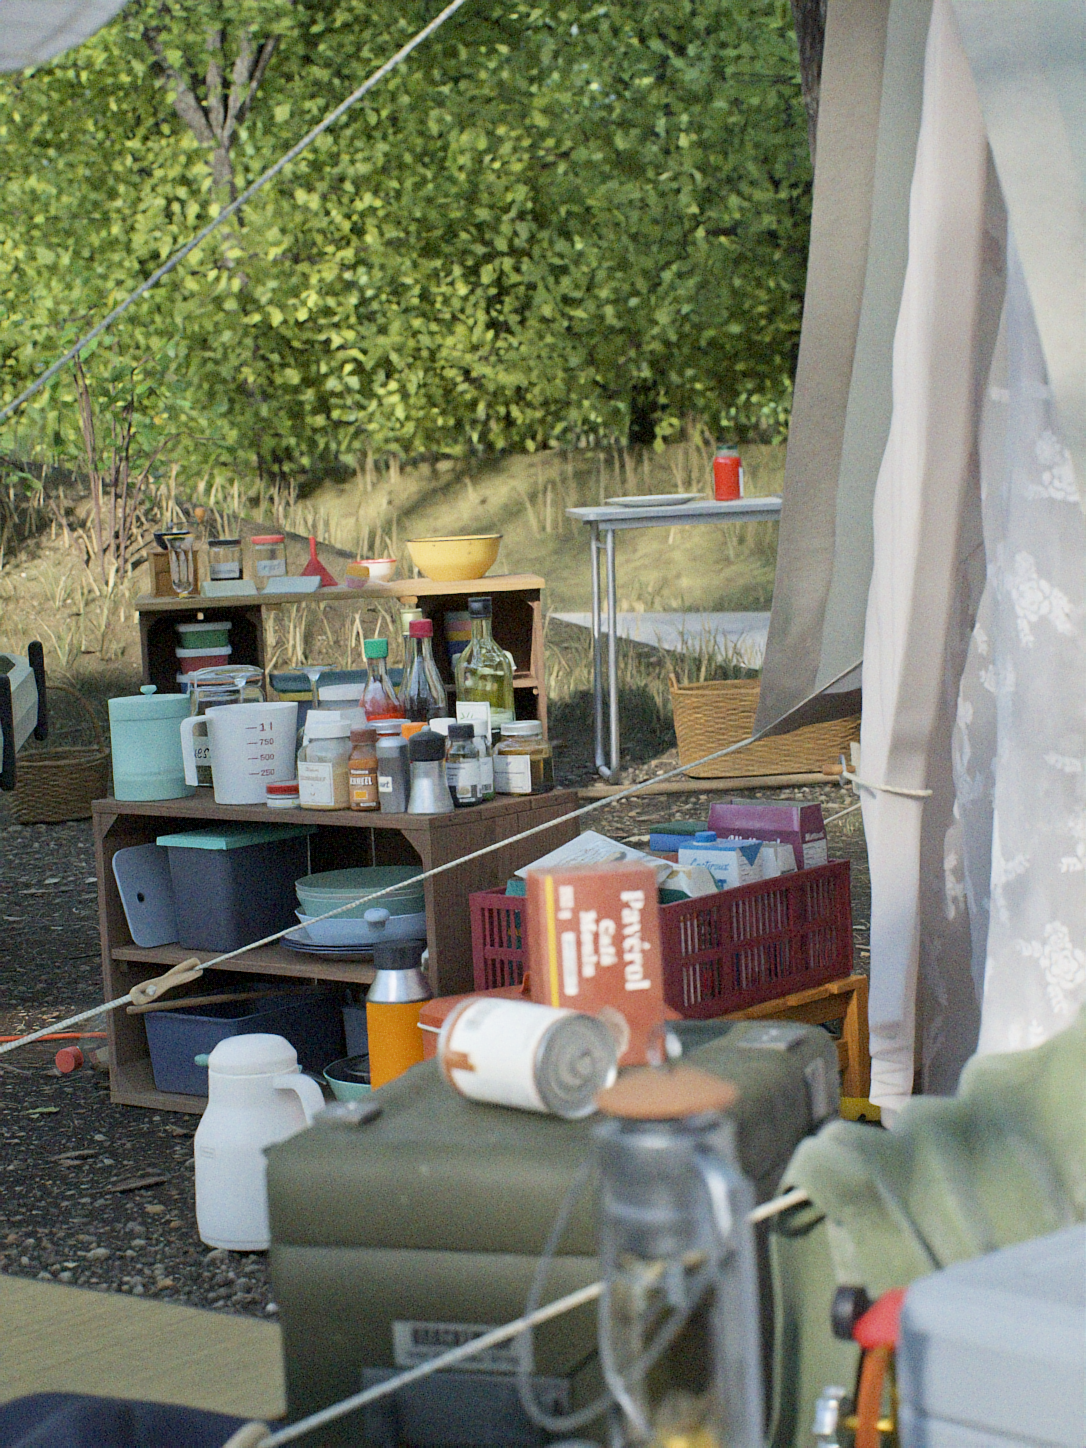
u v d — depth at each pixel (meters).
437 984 4.006
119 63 17.966
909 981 3.632
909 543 3.419
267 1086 3.572
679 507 7.812
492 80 17.653
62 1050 4.481
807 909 4.001
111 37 16.826
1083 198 2.526
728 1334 1.505
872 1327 1.995
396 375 17.629
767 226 16.201
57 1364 3.162
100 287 20.833
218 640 7.861
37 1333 3.276
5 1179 4.010
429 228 17.476
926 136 3.192
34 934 6.029
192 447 18.362
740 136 17.865
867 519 3.656
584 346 16.801
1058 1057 2.085
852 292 3.432
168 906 4.421
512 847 4.111
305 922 4.002
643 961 2.402
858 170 3.324
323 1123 2.250
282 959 4.226
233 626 8.104
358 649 8.969
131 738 4.333
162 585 7.946
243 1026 4.284
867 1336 1.993
